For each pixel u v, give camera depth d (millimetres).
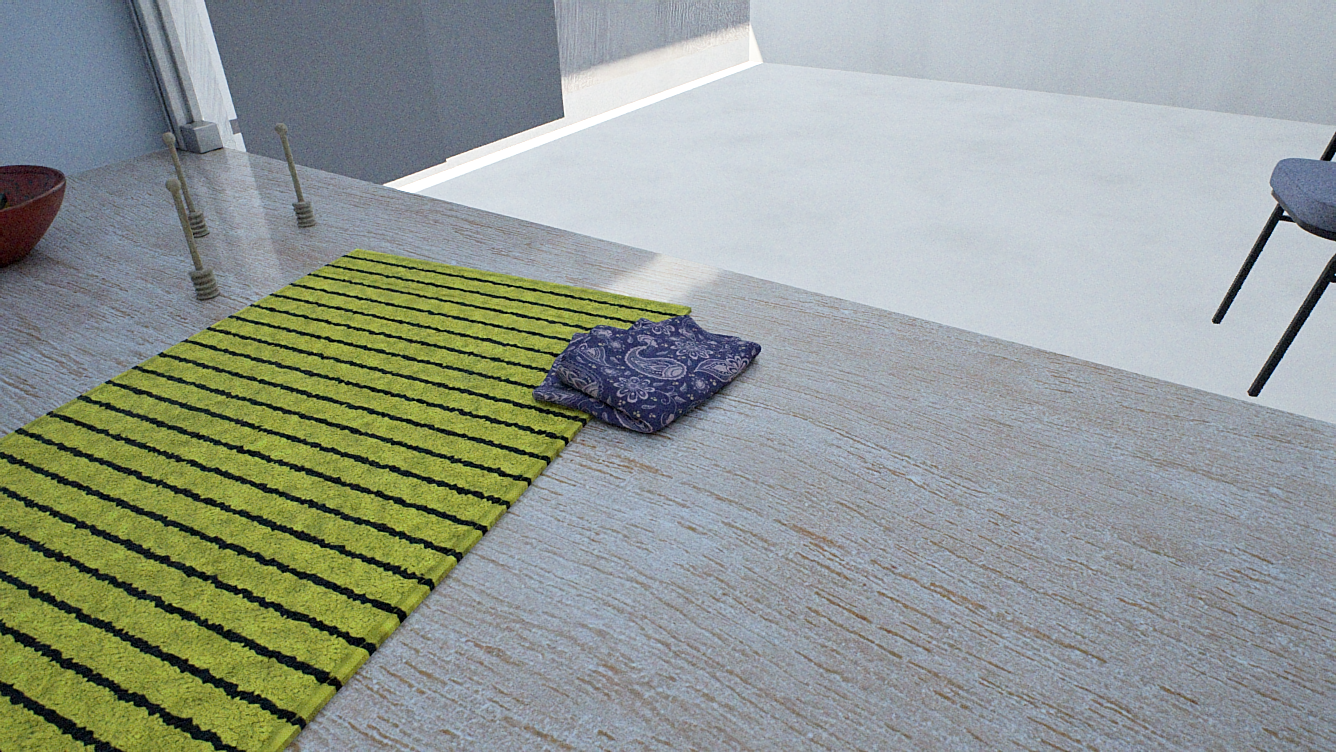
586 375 565
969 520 470
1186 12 4137
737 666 389
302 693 377
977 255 2755
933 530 464
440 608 425
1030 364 613
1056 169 3500
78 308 746
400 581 437
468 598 431
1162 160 3576
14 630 412
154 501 499
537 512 488
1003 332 2302
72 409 591
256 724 363
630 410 549
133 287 781
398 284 757
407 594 429
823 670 386
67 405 596
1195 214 3025
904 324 672
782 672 386
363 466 524
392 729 365
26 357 669
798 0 5246
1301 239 2806
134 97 1148
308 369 630
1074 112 4289
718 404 580
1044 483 496
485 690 382
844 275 2649
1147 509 473
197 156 1160
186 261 832
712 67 5275
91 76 1097
